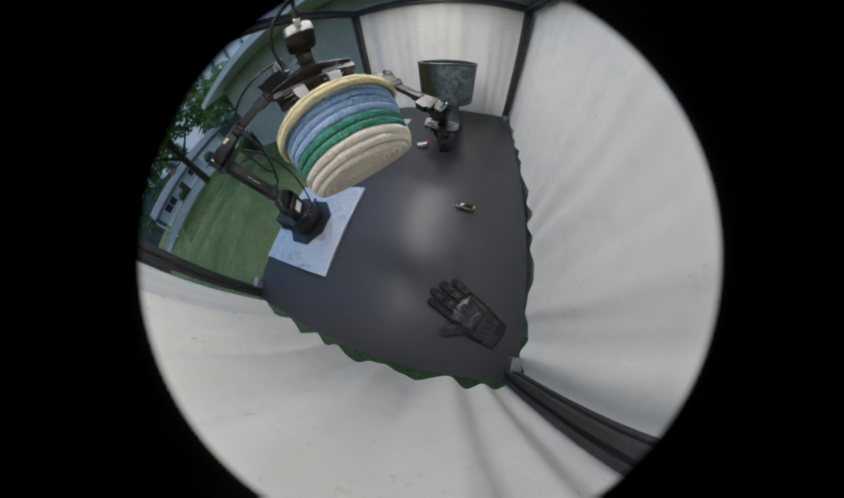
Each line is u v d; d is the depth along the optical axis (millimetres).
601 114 157
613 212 181
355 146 140
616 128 127
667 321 58
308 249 522
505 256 503
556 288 320
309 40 69
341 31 780
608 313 161
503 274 482
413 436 146
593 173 225
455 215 565
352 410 166
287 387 157
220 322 168
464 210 566
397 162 689
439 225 552
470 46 475
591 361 161
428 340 423
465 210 565
